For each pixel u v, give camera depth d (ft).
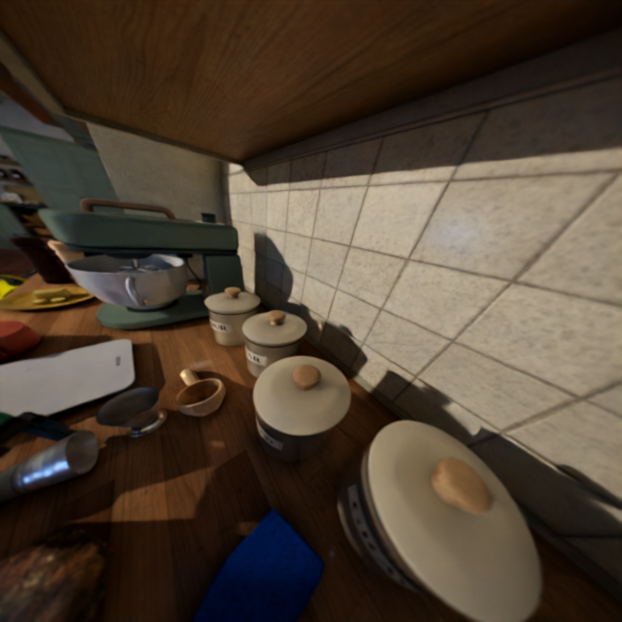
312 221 1.138
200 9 0.425
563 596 0.554
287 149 1.166
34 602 0.390
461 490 0.391
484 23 0.379
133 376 1.009
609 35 0.368
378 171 0.754
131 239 1.166
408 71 0.514
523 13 0.355
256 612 0.439
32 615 0.374
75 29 0.522
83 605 0.382
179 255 2.155
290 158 1.121
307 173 1.056
